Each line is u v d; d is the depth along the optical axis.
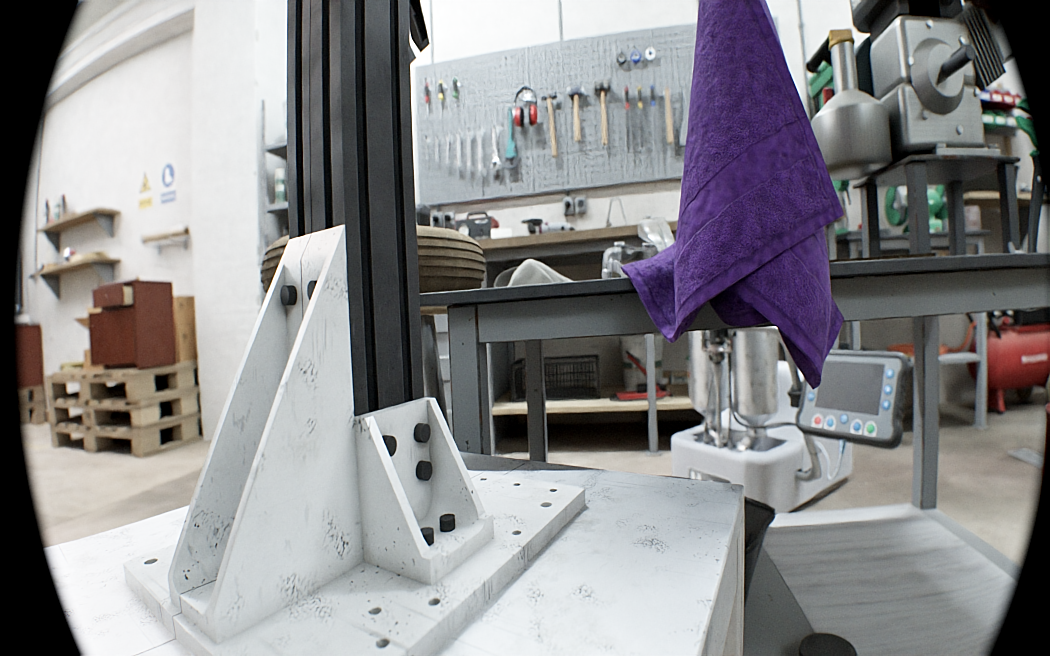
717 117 0.417
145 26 3.266
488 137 2.984
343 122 0.265
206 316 3.029
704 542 0.289
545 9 2.945
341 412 0.260
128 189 3.592
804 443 1.510
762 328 1.345
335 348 0.258
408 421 0.295
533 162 2.939
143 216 3.562
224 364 3.011
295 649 0.192
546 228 2.389
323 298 0.252
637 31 2.806
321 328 0.250
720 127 0.413
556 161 2.961
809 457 1.526
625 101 2.787
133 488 2.074
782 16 2.696
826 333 0.392
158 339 2.840
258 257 2.945
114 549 0.297
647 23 2.839
